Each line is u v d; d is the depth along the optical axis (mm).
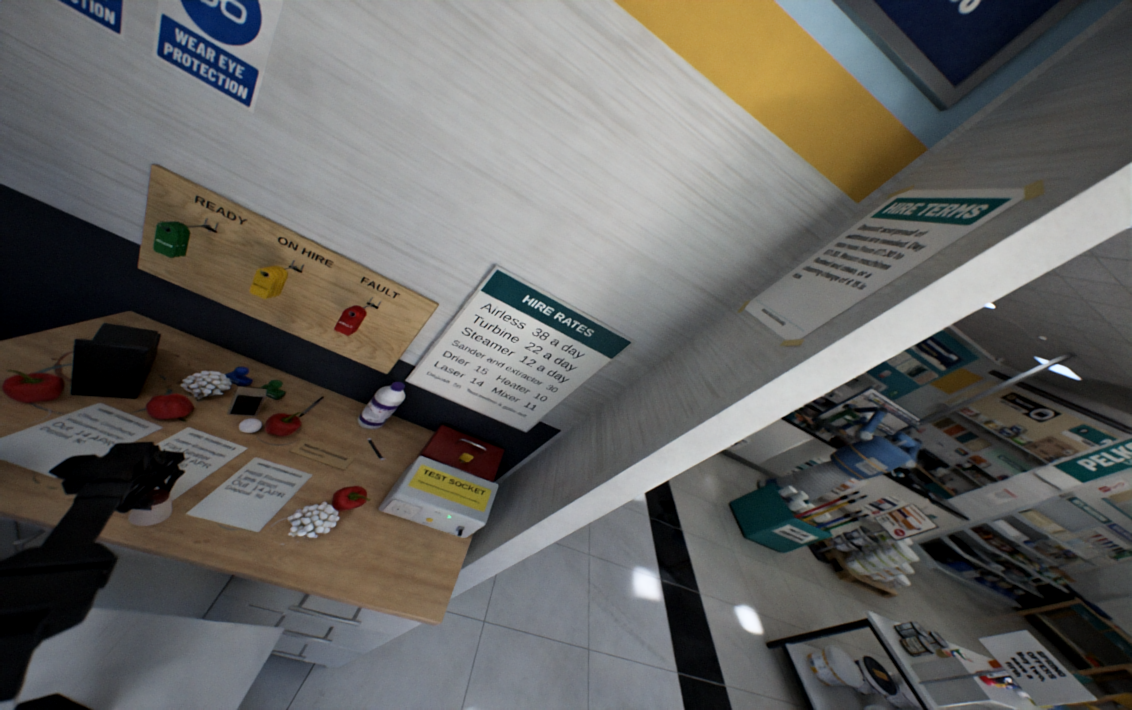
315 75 784
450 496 1087
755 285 1011
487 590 1885
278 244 994
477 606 1796
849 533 4196
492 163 866
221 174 914
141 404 963
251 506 904
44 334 978
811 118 781
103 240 1036
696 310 1066
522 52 743
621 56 738
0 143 899
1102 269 3707
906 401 10692
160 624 677
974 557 5712
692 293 1035
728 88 759
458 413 1374
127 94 823
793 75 741
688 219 917
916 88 743
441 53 751
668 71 748
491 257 1004
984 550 6106
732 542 3441
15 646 376
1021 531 5732
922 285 600
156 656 645
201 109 833
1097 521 5539
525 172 874
